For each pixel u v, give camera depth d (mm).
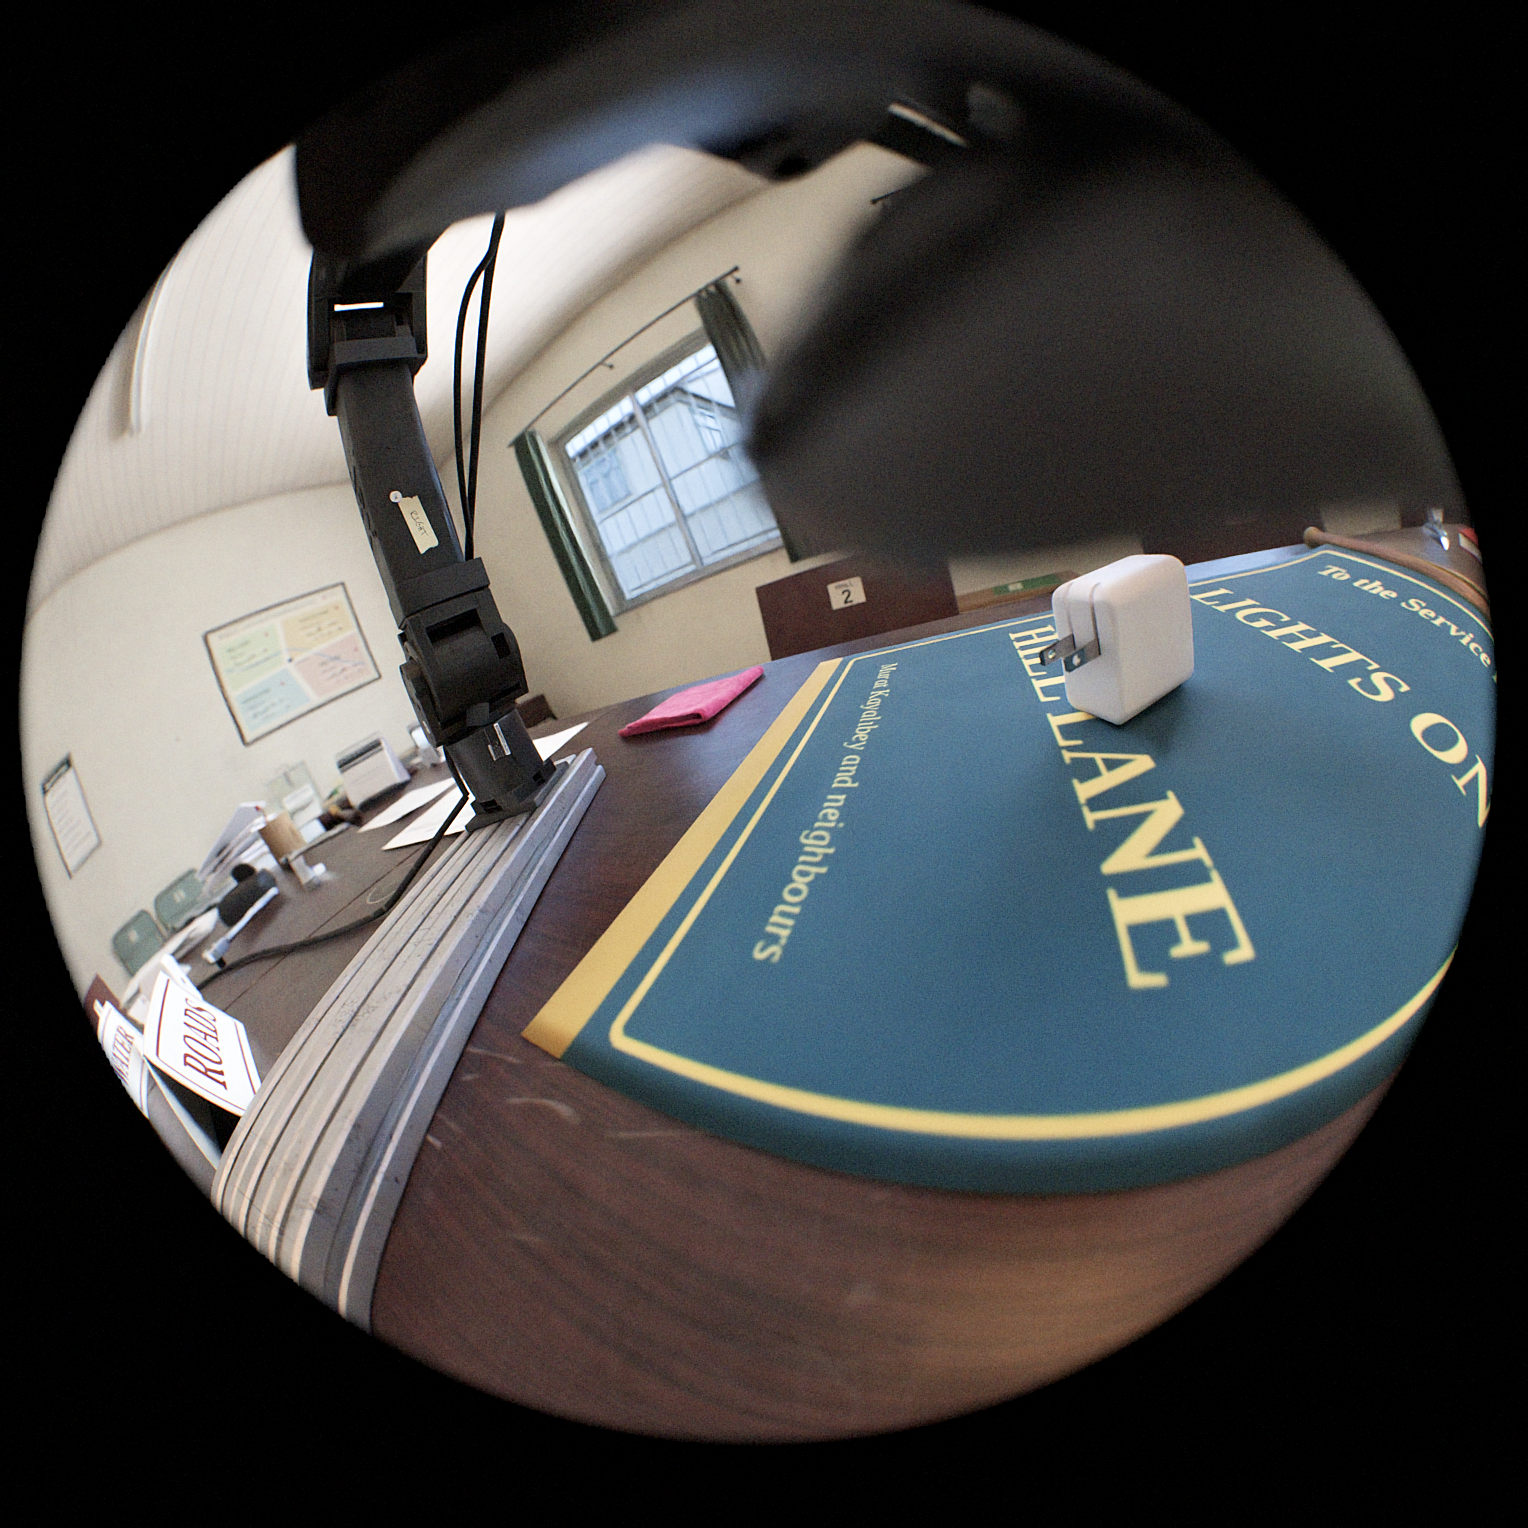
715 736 372
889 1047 90
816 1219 55
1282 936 54
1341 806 64
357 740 2377
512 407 2562
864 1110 76
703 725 414
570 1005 136
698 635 2798
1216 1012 53
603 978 147
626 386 2291
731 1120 83
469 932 157
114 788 753
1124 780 137
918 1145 64
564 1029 125
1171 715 153
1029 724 203
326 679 2215
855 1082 84
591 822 295
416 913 180
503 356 2128
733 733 362
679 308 1891
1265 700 123
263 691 1801
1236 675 149
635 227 1472
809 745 284
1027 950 99
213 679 1489
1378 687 76
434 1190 63
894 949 120
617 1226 58
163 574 1119
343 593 2359
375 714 2526
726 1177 69
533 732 778
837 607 844
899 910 134
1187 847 96
